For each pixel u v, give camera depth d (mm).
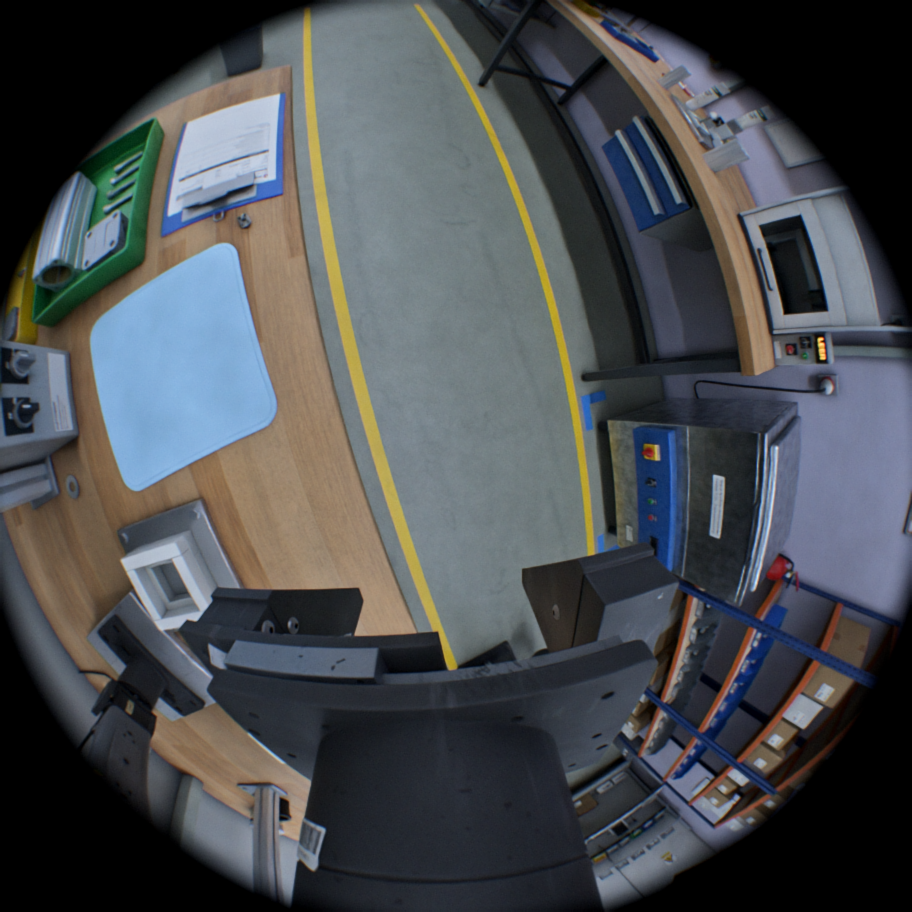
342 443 311
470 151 1079
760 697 1020
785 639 699
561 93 1105
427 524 1291
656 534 1191
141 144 122
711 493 918
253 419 276
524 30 785
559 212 1275
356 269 1047
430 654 60
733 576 846
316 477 307
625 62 341
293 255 262
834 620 561
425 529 1291
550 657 57
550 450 1431
